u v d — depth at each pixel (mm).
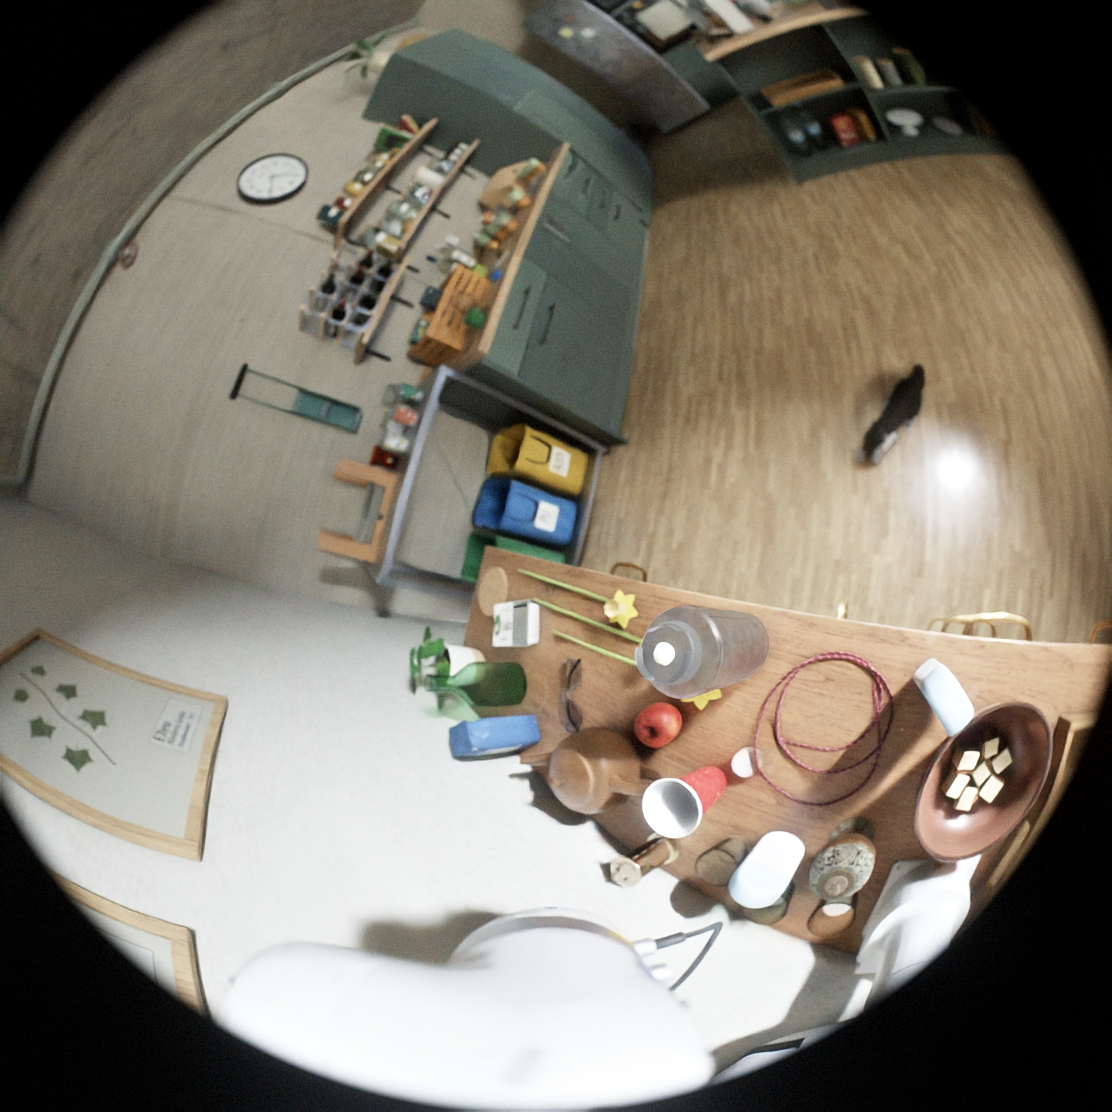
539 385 1427
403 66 853
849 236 840
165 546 1017
